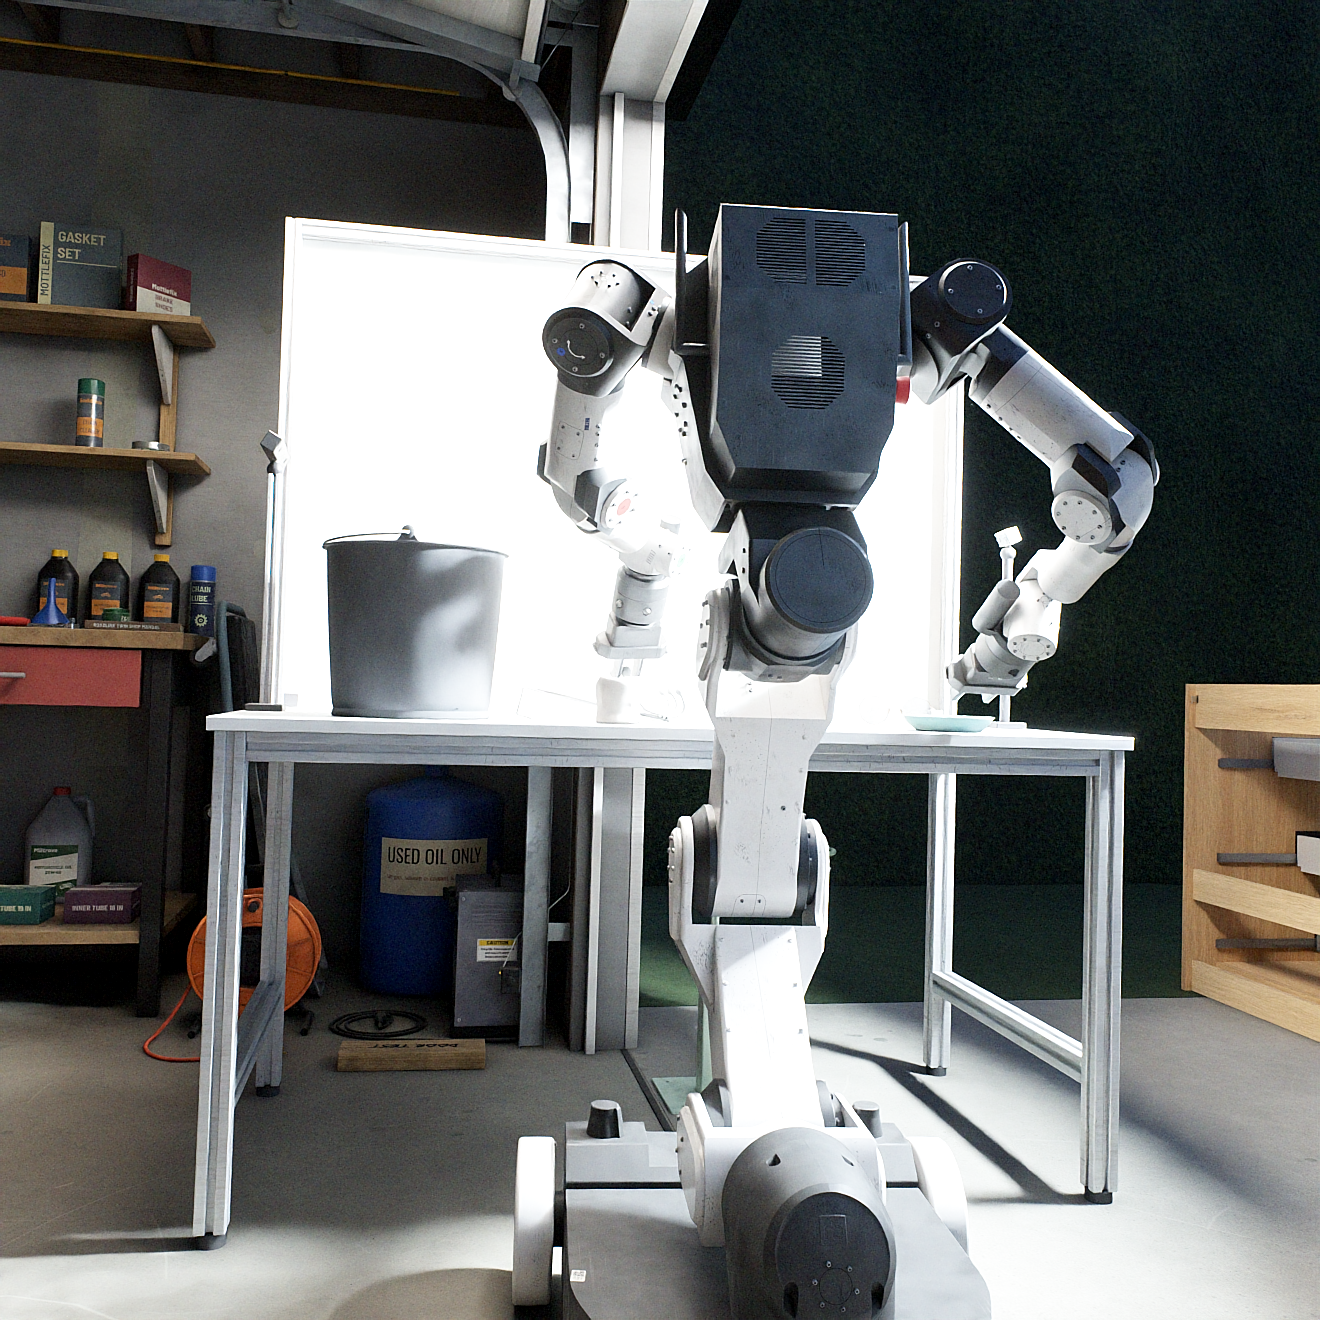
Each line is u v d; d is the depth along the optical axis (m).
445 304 2.503
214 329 3.476
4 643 2.799
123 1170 1.983
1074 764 1.980
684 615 2.573
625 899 2.721
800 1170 1.150
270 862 2.355
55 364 3.397
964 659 1.874
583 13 2.778
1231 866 3.460
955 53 5.379
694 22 2.447
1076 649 5.299
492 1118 2.264
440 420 2.495
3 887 2.963
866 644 2.644
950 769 1.932
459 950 2.755
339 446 2.455
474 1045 2.585
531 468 2.522
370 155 3.569
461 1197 1.915
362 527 2.456
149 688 2.885
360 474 2.458
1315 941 3.487
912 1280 1.331
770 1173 1.170
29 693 2.816
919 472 2.673
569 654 2.532
